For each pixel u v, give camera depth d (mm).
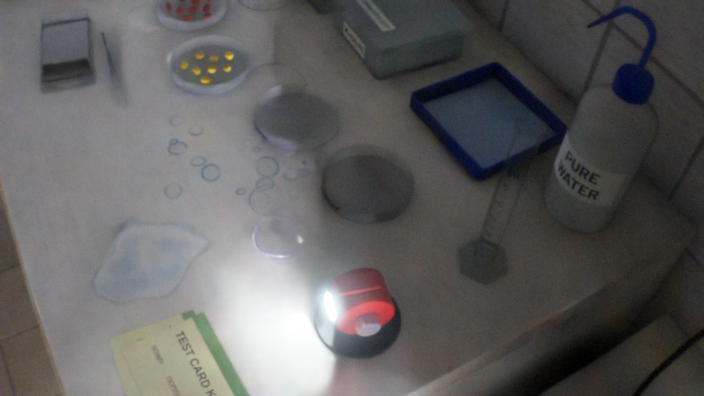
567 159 623
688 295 718
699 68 611
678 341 728
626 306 728
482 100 760
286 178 677
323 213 653
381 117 741
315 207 657
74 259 598
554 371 760
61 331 552
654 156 702
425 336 578
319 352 561
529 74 809
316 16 848
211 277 599
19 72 750
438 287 610
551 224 665
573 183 625
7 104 716
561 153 636
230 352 555
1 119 701
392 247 634
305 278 606
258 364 550
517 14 820
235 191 662
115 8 835
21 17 816
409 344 572
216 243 622
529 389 757
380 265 621
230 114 728
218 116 725
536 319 596
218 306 581
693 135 645
